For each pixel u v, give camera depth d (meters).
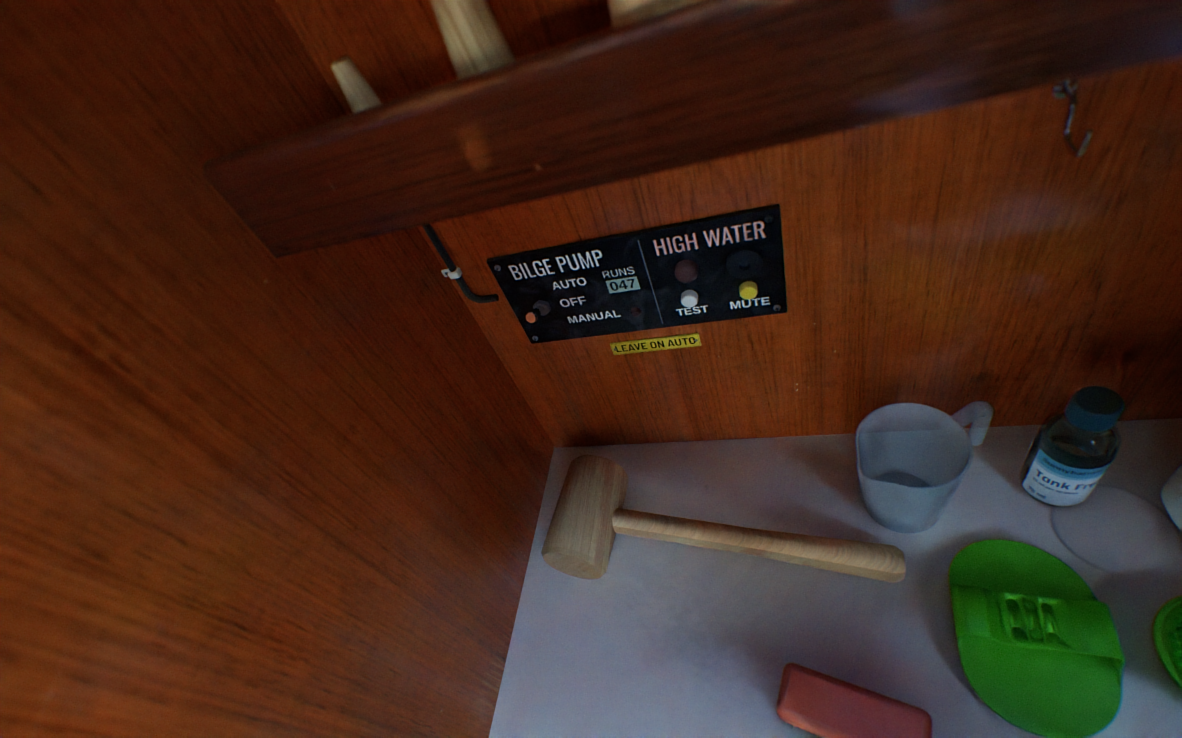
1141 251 0.325
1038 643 0.341
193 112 0.251
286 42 0.305
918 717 0.334
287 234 0.272
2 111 0.188
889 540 0.432
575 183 0.224
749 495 0.495
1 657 0.176
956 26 0.163
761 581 0.444
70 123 0.206
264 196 0.256
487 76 0.200
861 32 0.168
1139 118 0.273
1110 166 0.292
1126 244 0.323
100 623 0.201
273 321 0.281
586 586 0.490
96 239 0.210
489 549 0.459
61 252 0.200
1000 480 0.434
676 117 0.197
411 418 0.378
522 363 0.501
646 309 0.420
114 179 0.218
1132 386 0.404
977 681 0.352
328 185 0.245
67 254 0.201
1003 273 0.351
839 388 0.457
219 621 0.242
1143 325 0.363
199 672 0.232
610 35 0.184
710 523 0.458
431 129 0.216
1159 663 0.337
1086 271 0.341
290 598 0.277
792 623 0.417
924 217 0.331
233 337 0.260
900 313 0.388
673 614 0.450
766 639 0.416
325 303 0.315
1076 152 0.259
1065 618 0.344
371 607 0.328
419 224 0.253
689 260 0.378
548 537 0.474
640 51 0.183
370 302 0.350
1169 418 0.422
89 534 0.200
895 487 0.457
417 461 0.380
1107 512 0.397
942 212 0.327
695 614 0.444
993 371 0.415
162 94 0.239
